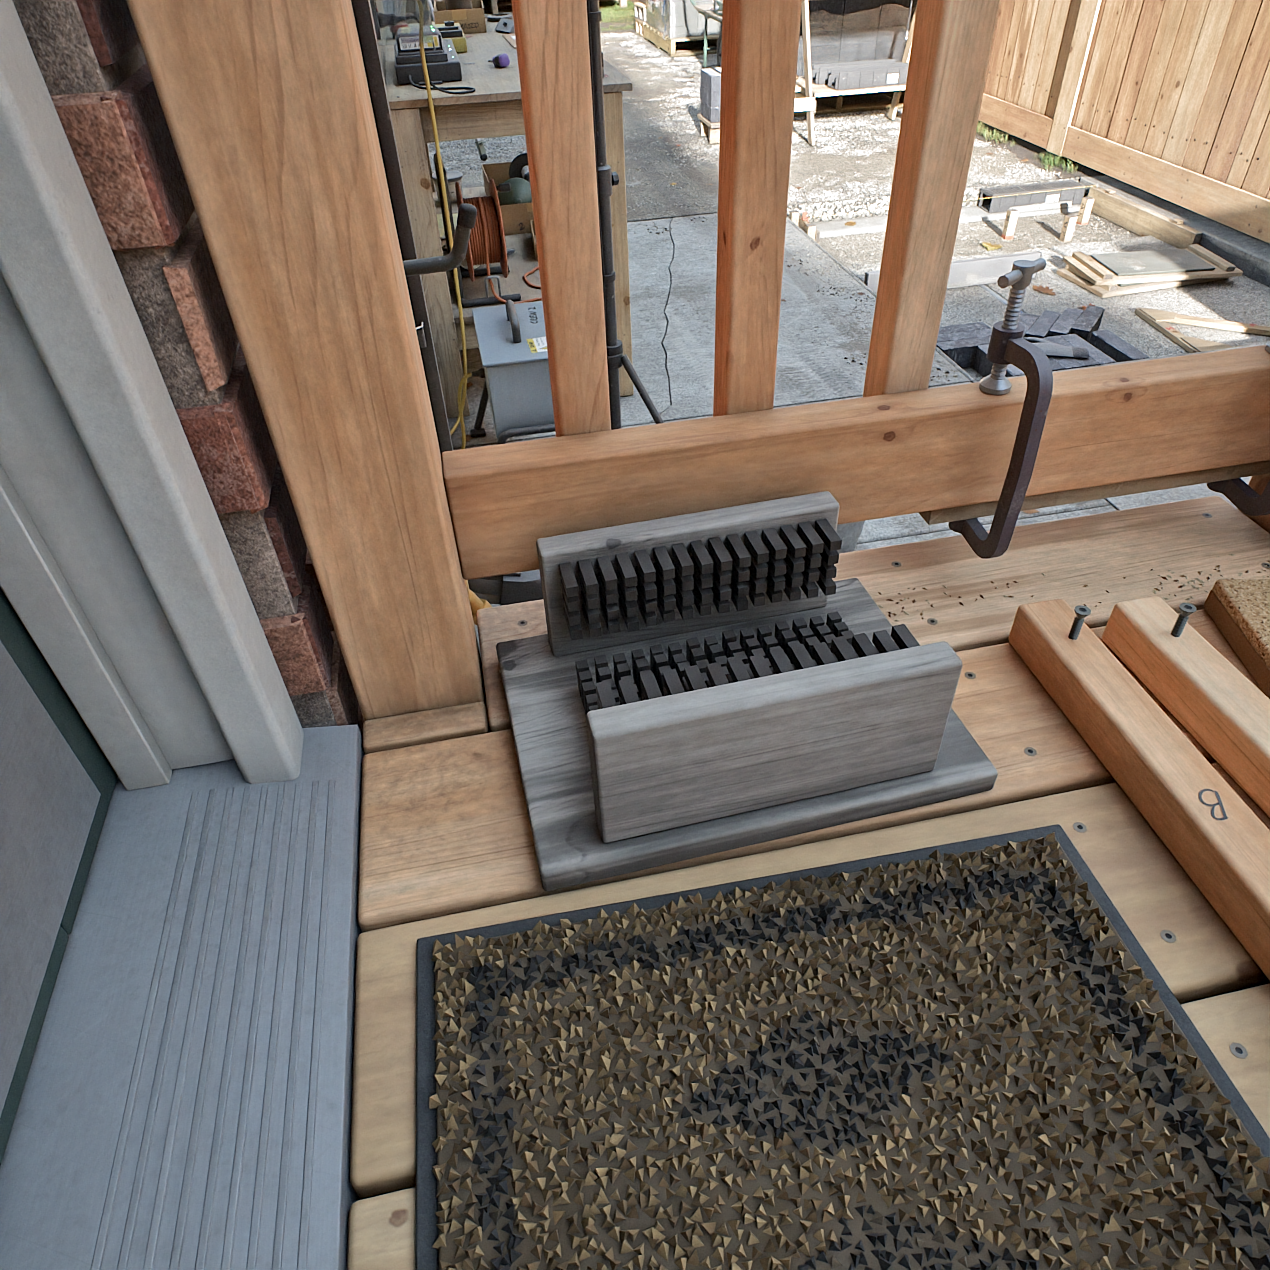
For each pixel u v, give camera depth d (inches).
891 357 26.33
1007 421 26.74
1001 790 23.43
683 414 109.05
